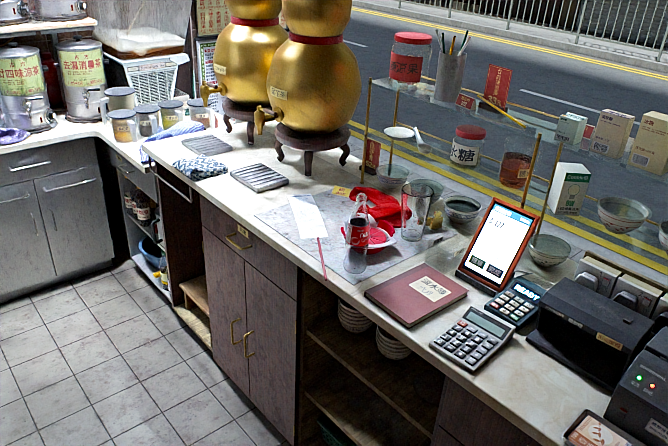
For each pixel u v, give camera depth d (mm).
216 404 2087
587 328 1048
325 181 1822
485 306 1236
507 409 995
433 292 1274
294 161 1958
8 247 2398
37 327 2406
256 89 1928
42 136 2313
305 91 1653
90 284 2709
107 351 2302
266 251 1573
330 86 1658
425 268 1362
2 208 2313
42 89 2317
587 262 1188
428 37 1540
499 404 1007
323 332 1580
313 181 1817
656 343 971
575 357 1102
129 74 2501
